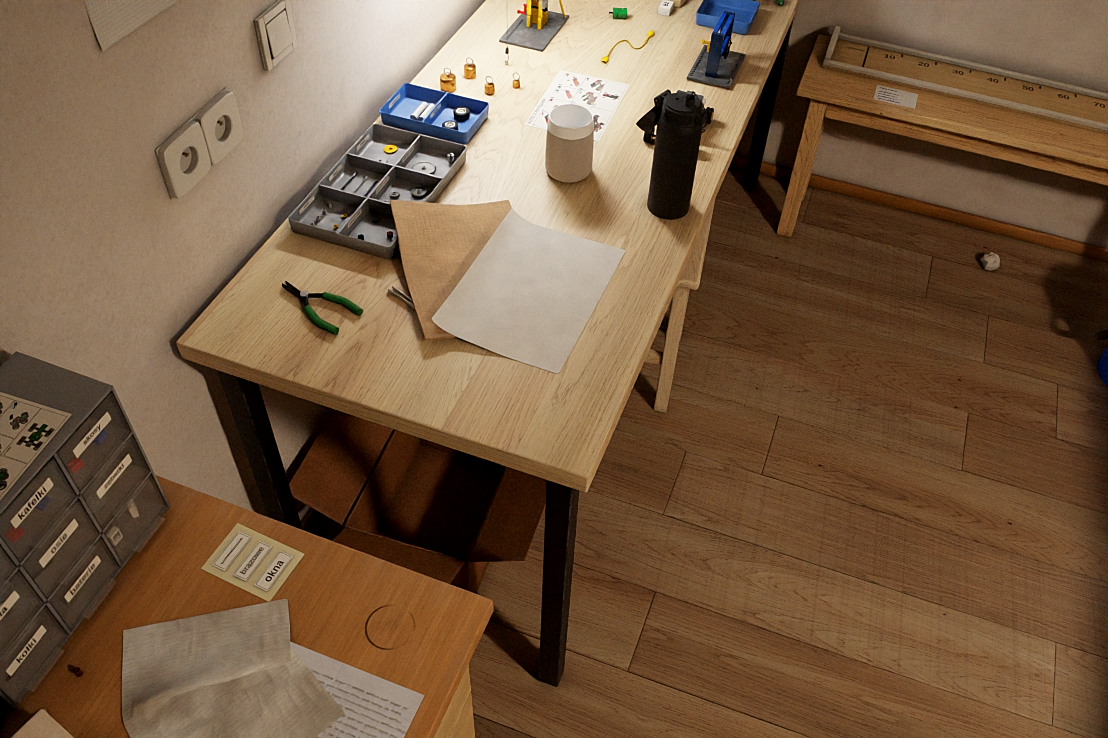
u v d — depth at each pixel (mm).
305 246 1561
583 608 1980
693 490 2186
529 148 1759
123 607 1145
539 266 1538
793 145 2896
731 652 1923
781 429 2312
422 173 1652
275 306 1466
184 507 1243
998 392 2413
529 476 1933
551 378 1385
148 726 1048
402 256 1520
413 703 1078
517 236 1582
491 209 1629
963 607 2003
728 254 2734
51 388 1059
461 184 1681
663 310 1497
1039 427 2339
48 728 956
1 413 1032
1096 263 2762
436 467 2202
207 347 1405
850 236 2805
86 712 1057
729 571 2048
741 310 2583
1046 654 1935
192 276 1439
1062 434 2327
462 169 1710
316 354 1403
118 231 1255
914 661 1919
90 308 1246
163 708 1062
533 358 1409
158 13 1196
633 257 1566
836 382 2419
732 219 2840
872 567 2063
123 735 1041
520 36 2016
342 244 1555
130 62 1184
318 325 1433
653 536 2101
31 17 1020
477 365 1397
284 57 1499
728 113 1856
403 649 1122
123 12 1143
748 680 1884
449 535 2083
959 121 2335
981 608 2003
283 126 1554
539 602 1986
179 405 1503
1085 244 2756
